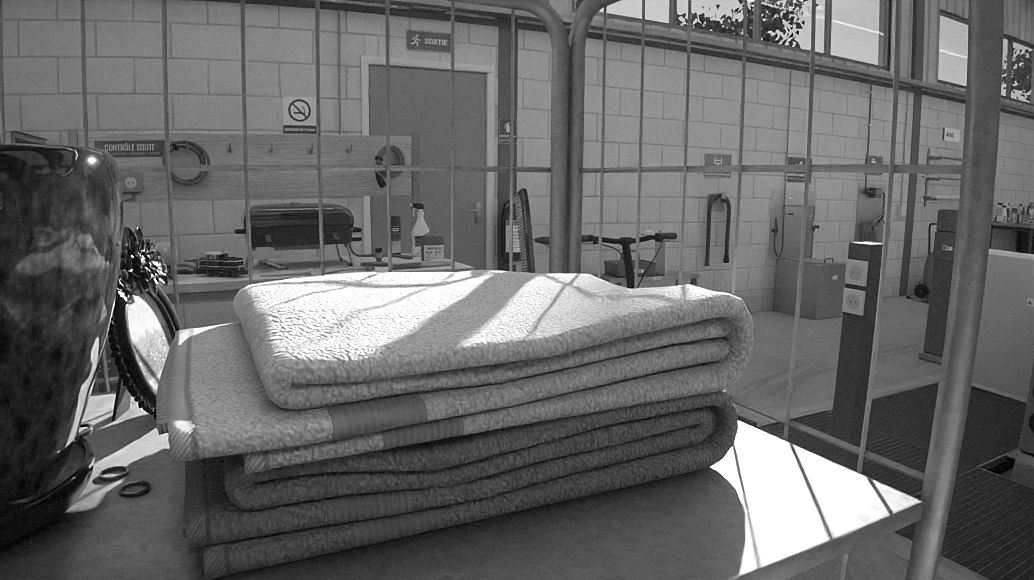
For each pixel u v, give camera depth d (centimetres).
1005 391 366.5
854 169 45.6
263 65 408.9
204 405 33.1
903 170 42.0
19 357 30.2
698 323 44.2
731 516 39.5
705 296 43.1
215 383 36.3
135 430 51.6
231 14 394.6
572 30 77.3
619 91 528.7
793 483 43.8
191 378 37.8
